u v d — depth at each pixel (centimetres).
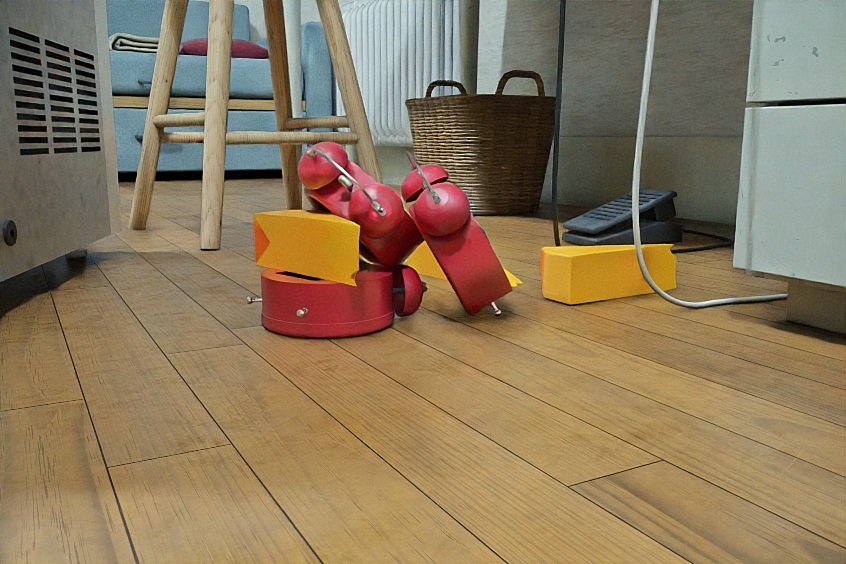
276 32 132.5
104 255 100.8
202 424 41.3
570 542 29.3
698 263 95.5
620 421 41.9
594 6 168.6
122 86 260.5
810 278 57.3
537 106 151.6
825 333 61.1
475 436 39.8
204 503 32.4
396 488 33.8
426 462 36.6
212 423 41.5
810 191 56.7
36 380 48.7
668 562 28.0
